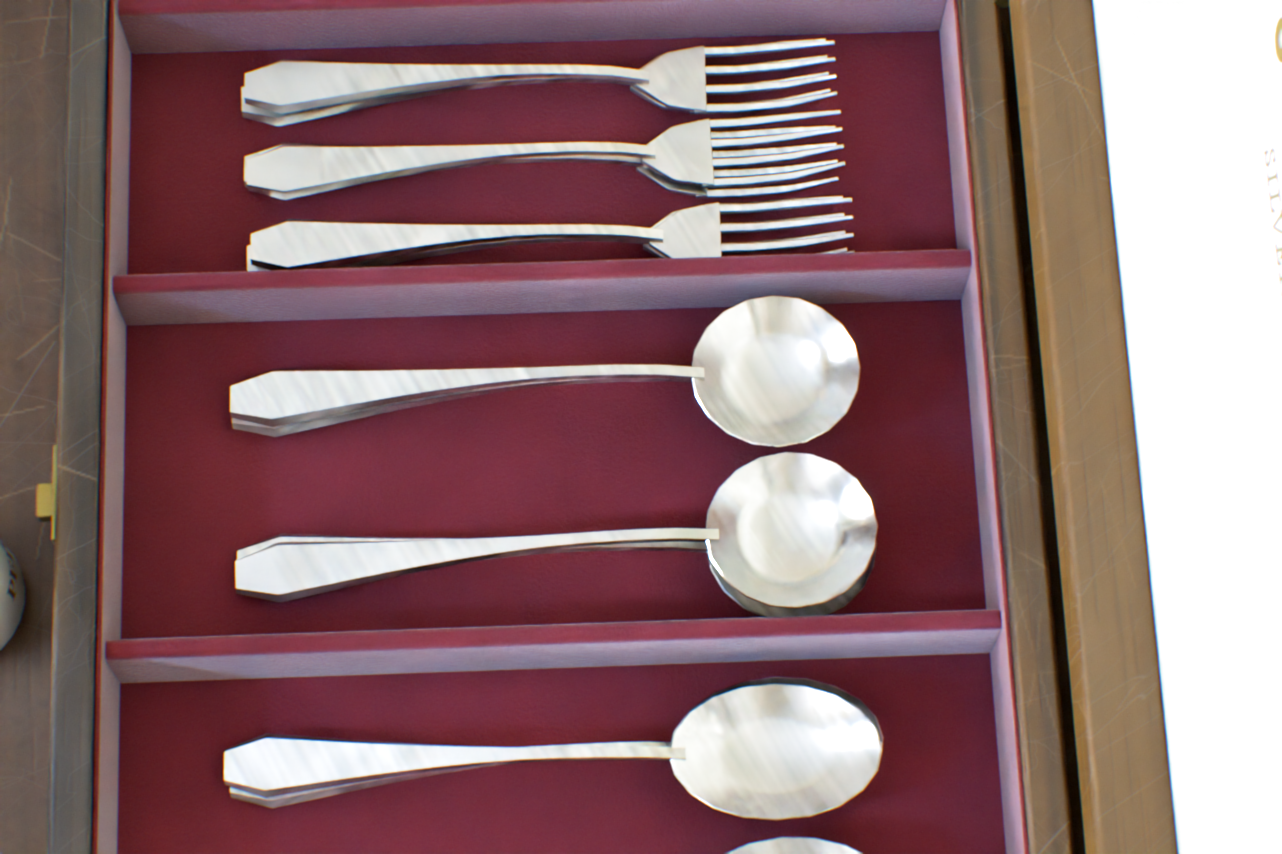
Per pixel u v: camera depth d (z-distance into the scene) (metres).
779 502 0.853
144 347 0.880
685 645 0.831
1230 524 0.759
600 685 0.848
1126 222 0.839
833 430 0.875
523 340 0.883
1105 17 0.860
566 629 0.825
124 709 0.844
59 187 0.912
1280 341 0.731
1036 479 0.833
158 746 0.840
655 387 0.878
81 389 0.837
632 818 0.836
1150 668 0.805
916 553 0.863
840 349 0.861
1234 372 0.759
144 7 0.886
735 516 0.849
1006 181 0.863
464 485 0.867
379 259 0.883
